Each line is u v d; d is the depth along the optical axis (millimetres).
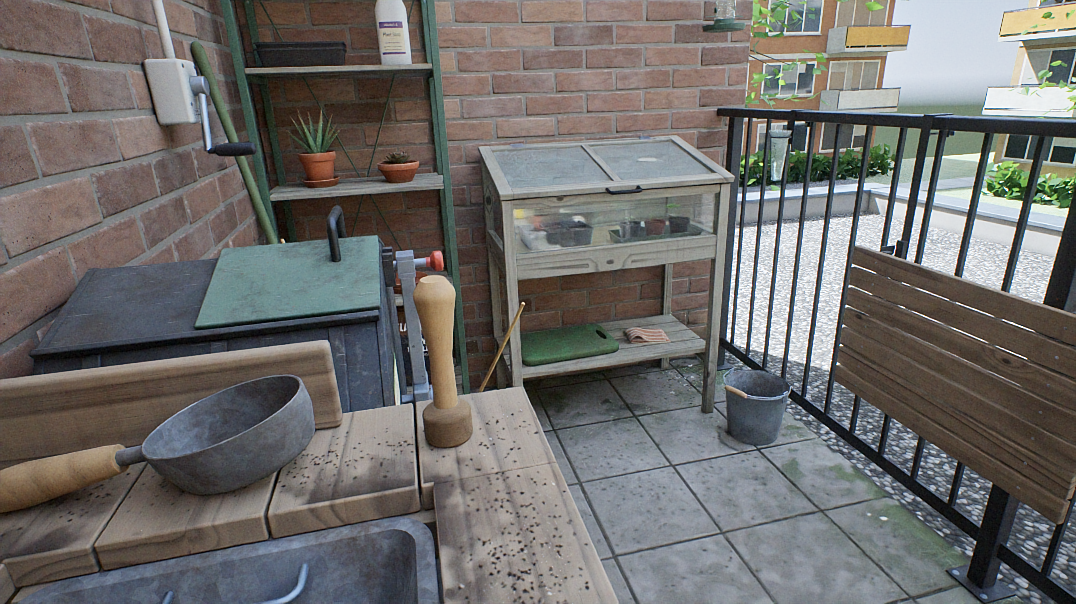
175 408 439
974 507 1612
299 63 1617
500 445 445
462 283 2192
